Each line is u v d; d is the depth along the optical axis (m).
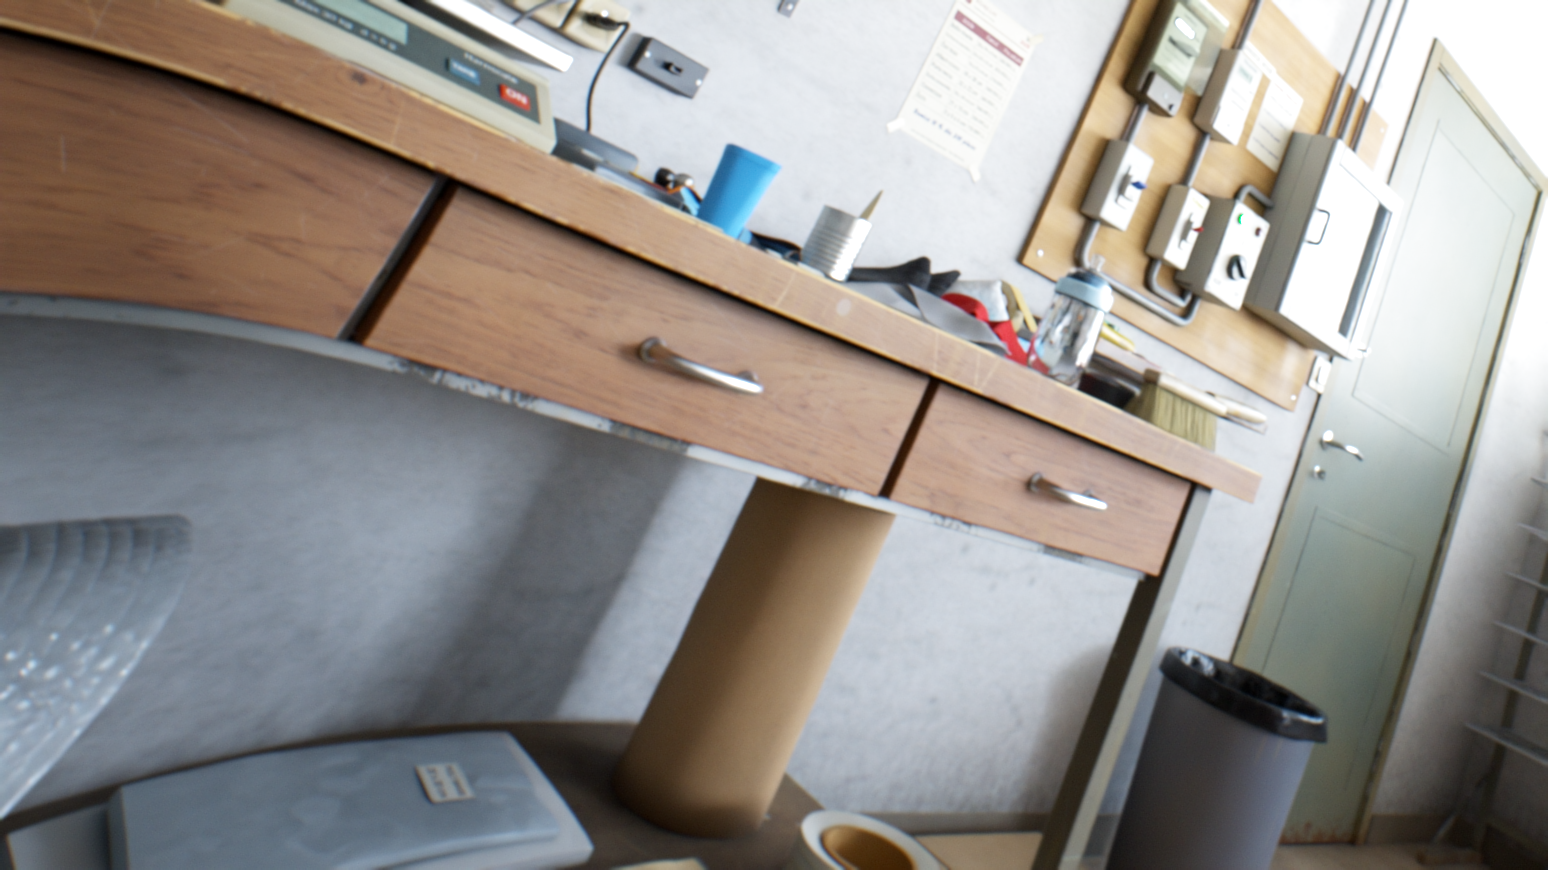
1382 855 3.424
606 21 1.474
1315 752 3.192
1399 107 3.267
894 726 2.018
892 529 1.983
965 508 1.206
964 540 2.113
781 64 1.750
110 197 0.682
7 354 1.173
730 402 0.988
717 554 1.729
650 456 1.637
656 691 1.443
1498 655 4.159
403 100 0.740
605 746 1.496
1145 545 1.444
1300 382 2.933
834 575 1.479
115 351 1.211
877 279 1.625
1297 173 2.754
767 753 1.418
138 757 1.288
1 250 0.663
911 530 2.016
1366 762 3.438
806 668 1.453
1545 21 4.033
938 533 2.064
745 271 0.939
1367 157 3.112
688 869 1.245
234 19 0.672
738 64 1.697
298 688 1.355
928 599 2.057
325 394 1.329
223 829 1.133
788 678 1.435
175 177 0.698
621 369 0.912
